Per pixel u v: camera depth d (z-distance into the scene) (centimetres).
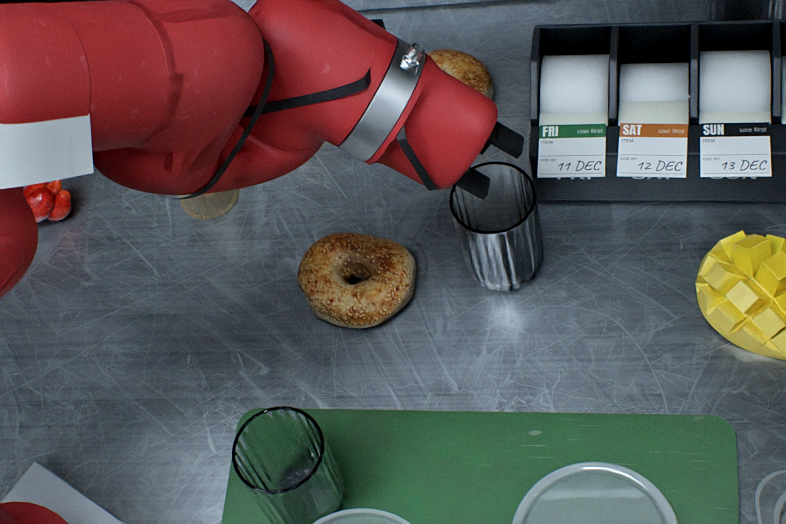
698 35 112.9
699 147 108.9
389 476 106.2
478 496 104.2
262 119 85.3
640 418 105.0
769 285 106.2
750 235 108.3
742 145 108.2
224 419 112.3
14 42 67.3
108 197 125.6
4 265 72.7
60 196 123.5
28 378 117.5
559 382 108.9
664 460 103.1
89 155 71.1
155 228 123.0
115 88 71.3
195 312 117.9
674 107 111.1
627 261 113.2
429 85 84.9
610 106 110.8
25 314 120.8
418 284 115.5
